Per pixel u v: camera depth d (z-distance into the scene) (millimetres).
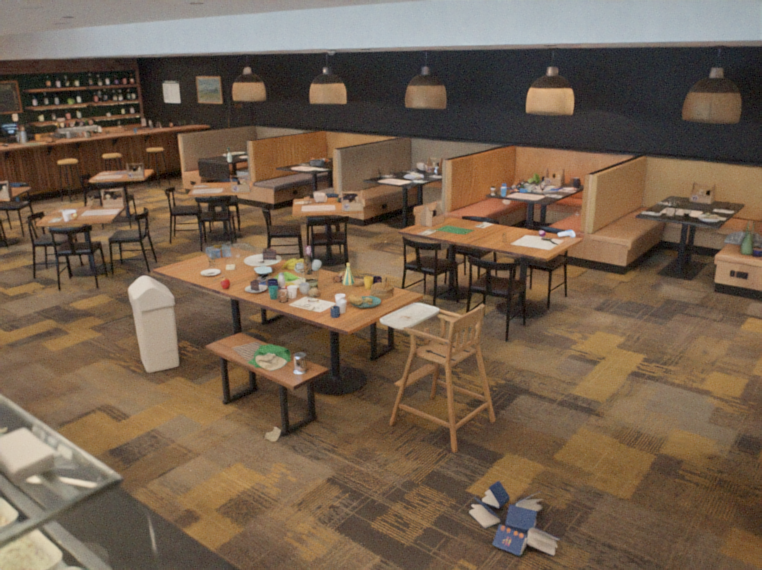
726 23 4685
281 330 6336
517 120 10195
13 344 6095
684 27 4861
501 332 6220
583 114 9525
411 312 4686
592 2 5223
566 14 5376
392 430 4614
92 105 15296
